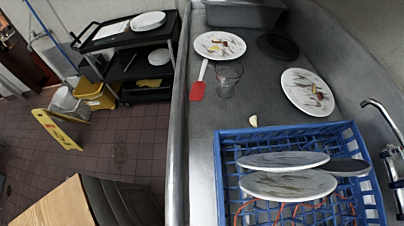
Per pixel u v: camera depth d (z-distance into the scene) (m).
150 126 1.409
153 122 1.433
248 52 0.666
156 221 0.791
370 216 0.263
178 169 0.327
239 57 0.643
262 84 0.554
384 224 0.179
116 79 1.062
